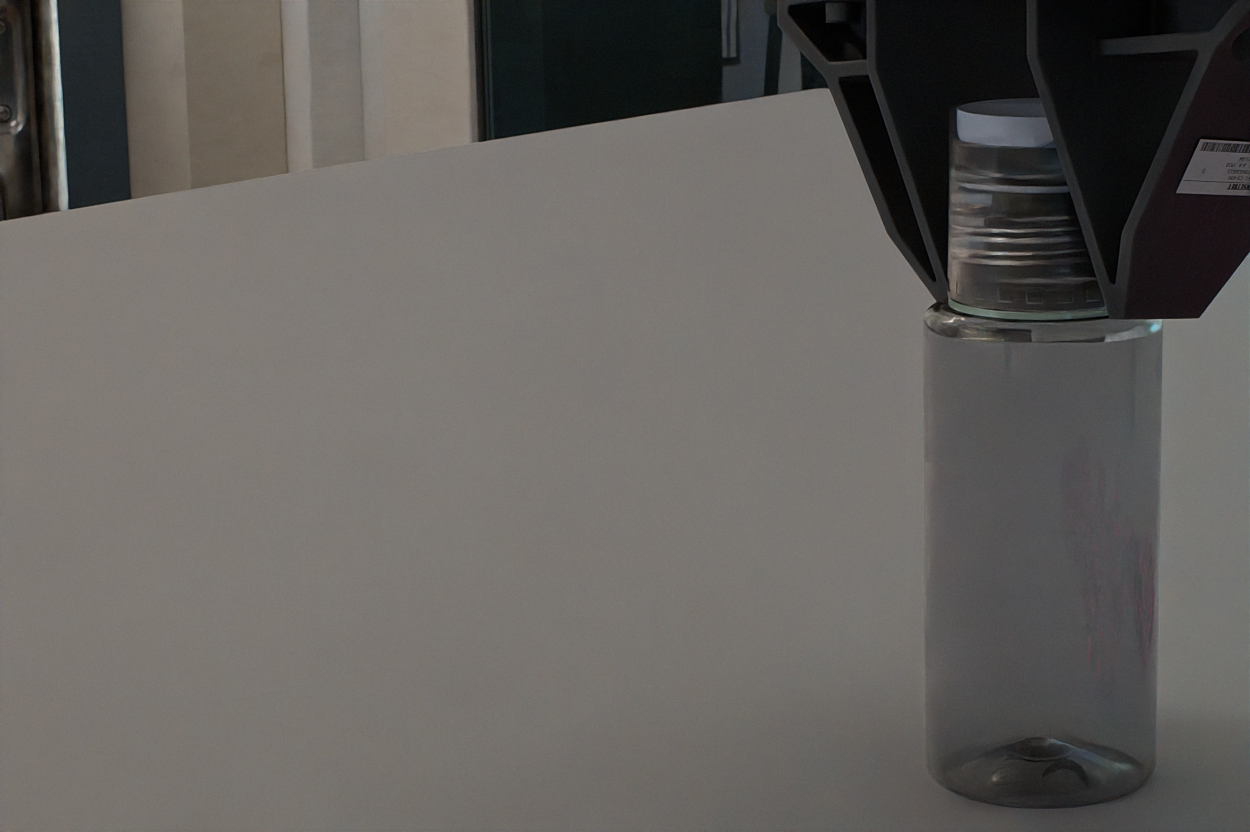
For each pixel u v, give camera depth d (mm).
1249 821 422
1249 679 487
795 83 4276
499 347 786
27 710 489
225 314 846
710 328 804
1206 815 425
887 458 650
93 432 698
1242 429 668
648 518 604
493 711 483
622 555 576
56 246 981
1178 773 443
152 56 2906
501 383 740
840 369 746
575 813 435
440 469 651
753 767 452
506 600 547
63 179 1958
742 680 496
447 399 723
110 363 780
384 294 871
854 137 457
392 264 923
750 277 882
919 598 541
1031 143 414
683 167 1126
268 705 489
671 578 559
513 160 1160
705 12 4294
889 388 722
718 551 577
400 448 672
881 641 515
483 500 623
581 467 649
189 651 520
